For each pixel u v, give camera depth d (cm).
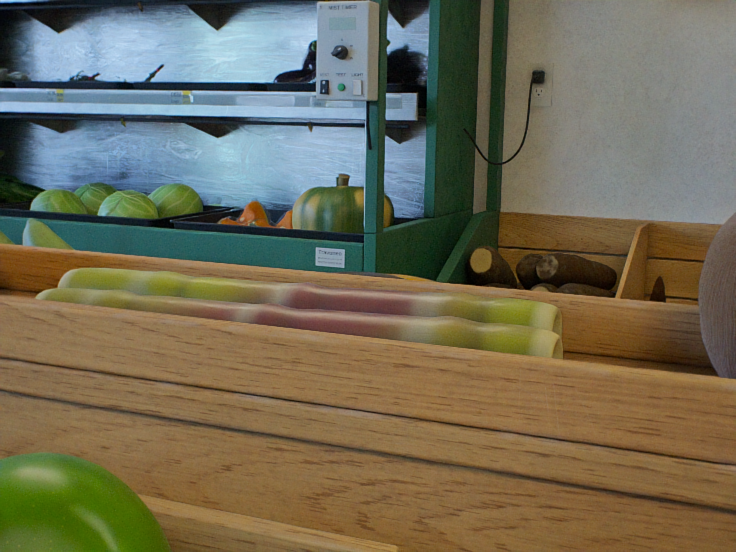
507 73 266.1
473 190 273.3
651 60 251.1
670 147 252.3
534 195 268.0
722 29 243.5
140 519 30.8
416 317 47.8
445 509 43.1
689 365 52.7
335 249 215.6
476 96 268.7
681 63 248.3
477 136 271.9
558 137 263.2
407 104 236.8
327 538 40.1
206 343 46.1
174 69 304.0
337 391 43.7
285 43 287.9
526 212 269.6
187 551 43.1
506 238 270.8
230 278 63.0
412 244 232.2
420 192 278.1
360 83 200.9
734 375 42.1
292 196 294.3
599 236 260.7
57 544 28.6
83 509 29.4
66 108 276.7
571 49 258.5
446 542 43.3
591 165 260.8
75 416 50.6
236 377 45.7
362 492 44.6
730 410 37.2
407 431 42.6
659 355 53.1
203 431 47.6
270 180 296.4
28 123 329.3
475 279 242.7
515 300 51.3
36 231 108.2
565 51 259.2
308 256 218.6
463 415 41.5
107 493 30.6
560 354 46.3
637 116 254.4
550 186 265.9
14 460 30.8
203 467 47.9
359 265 214.0
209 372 46.2
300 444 45.6
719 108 246.4
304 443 45.5
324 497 45.5
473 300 51.9
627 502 39.9
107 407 49.1
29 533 28.5
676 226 252.6
